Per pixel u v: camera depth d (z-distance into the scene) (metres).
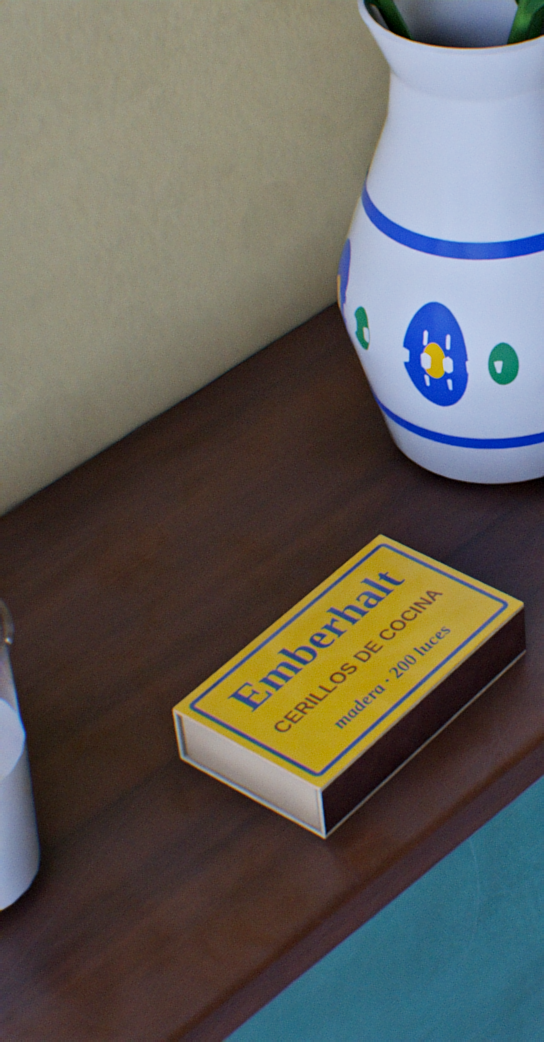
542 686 0.947
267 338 1.114
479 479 1.028
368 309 0.990
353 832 0.895
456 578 0.957
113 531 1.021
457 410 0.996
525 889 1.468
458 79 0.928
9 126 0.958
